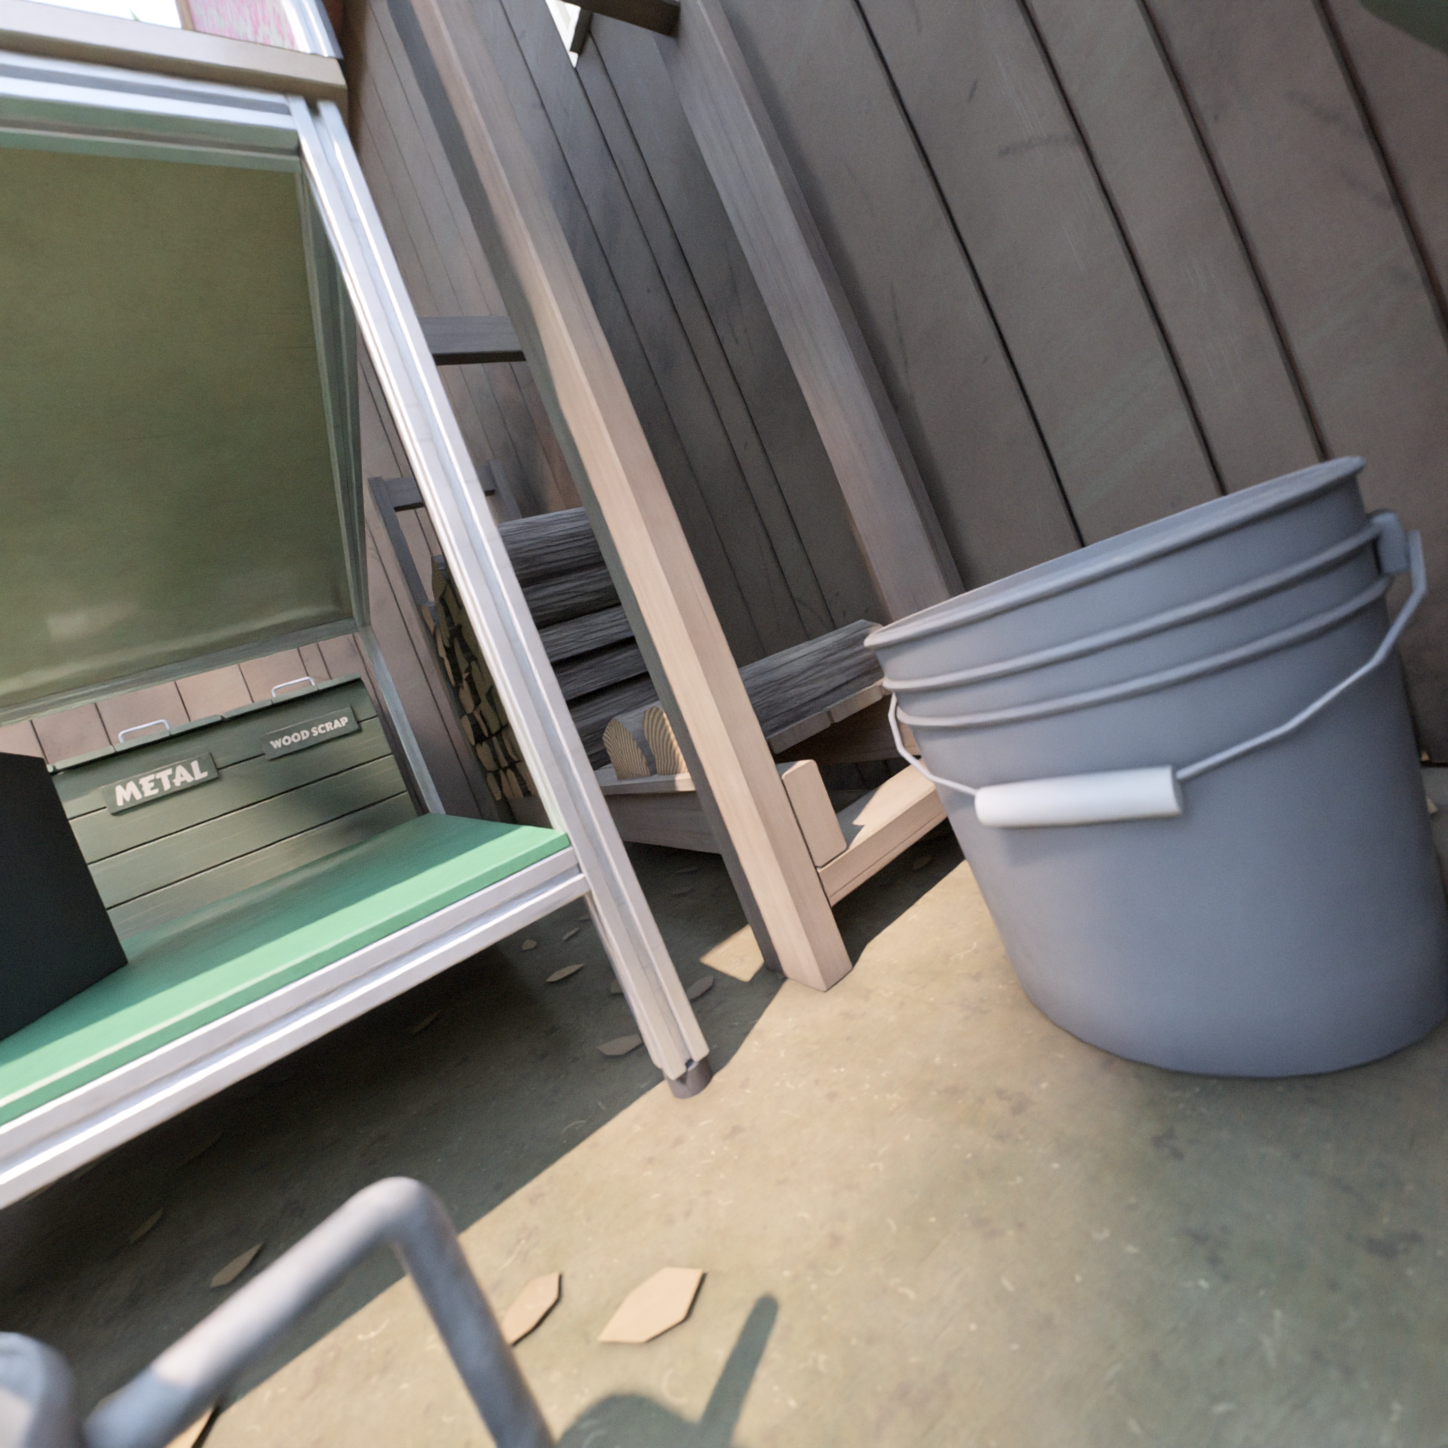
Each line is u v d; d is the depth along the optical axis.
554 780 0.412
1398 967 0.244
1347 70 0.355
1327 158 0.374
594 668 1.243
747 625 1.133
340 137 0.407
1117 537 0.434
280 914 0.569
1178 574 0.231
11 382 0.517
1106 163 0.472
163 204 0.431
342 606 1.473
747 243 0.711
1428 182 0.344
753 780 0.488
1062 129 0.487
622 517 0.496
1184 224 0.447
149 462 0.698
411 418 0.402
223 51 0.366
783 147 0.713
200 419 0.667
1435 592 0.404
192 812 1.501
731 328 0.898
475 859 0.438
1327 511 0.227
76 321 0.490
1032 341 0.571
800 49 0.648
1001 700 0.287
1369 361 0.393
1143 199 0.462
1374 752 0.236
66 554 0.799
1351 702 0.231
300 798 1.631
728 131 0.672
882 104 0.600
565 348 0.477
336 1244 0.146
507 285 0.524
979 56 0.515
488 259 0.538
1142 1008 0.288
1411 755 0.248
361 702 1.752
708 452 1.050
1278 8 0.366
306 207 0.451
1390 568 0.245
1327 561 0.221
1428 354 0.369
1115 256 0.491
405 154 1.724
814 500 0.887
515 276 0.506
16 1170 0.250
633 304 1.074
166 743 1.496
